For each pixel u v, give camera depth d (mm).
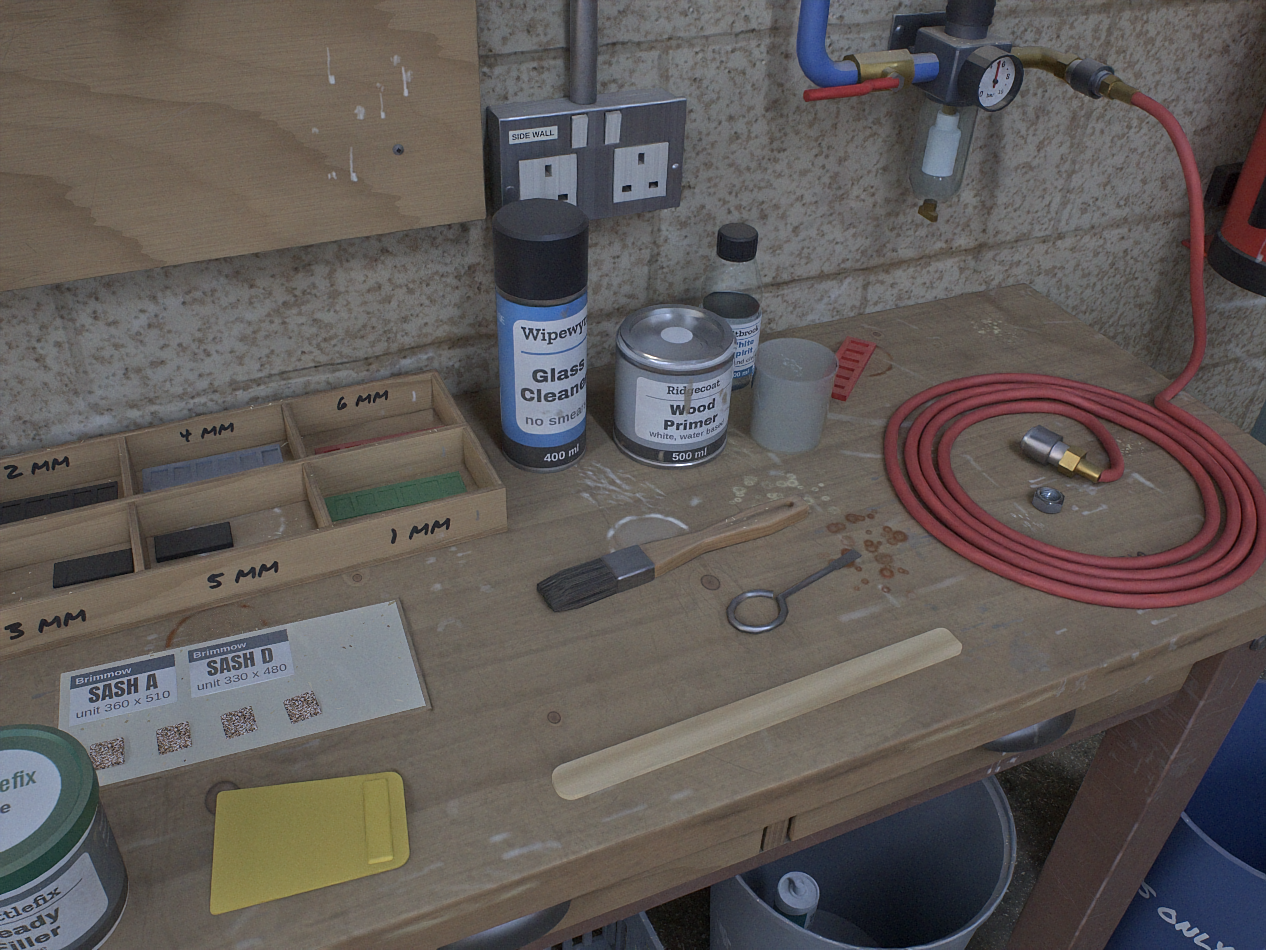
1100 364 994
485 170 812
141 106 655
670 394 800
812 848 1405
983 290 1105
